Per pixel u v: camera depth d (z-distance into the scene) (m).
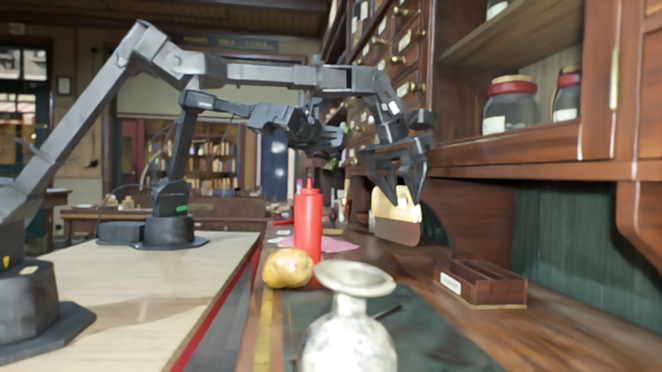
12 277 0.437
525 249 0.767
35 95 4.631
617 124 0.319
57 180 4.659
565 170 0.375
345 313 0.303
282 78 0.554
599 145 0.336
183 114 1.005
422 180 0.621
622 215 0.317
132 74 0.519
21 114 4.622
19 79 4.531
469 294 0.578
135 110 4.880
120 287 0.673
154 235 1.024
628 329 0.511
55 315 0.493
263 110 0.827
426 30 0.745
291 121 0.791
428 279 0.735
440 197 0.786
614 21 0.324
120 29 4.684
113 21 4.621
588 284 0.610
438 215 0.788
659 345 0.463
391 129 0.623
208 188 4.756
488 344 0.453
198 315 0.552
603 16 0.335
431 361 0.407
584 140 0.353
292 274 0.616
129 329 0.497
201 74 0.492
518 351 0.437
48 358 0.416
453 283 0.630
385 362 0.291
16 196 0.447
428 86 0.735
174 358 0.442
